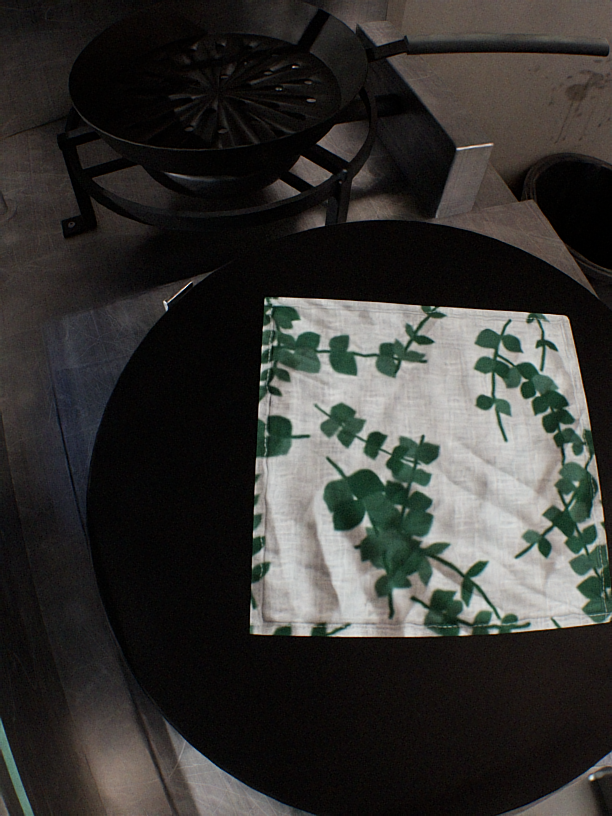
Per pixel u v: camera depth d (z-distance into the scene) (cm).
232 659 32.3
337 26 57.7
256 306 41.8
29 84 67.8
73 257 64.5
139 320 44.4
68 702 45.6
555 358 41.2
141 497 35.9
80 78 53.7
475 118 102.1
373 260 44.0
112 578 33.8
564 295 43.7
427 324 41.6
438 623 33.4
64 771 37.6
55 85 69.7
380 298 42.6
